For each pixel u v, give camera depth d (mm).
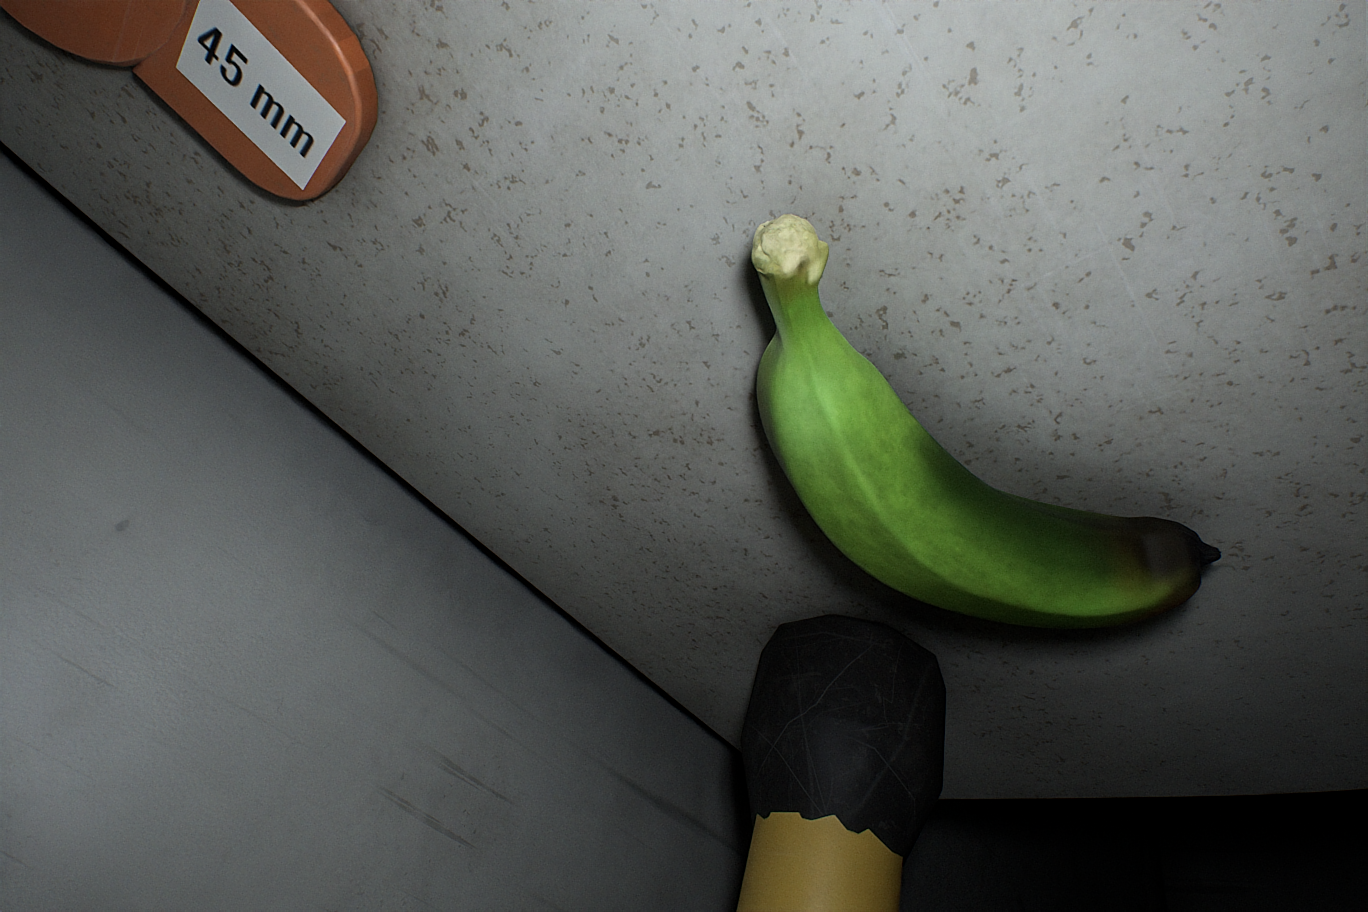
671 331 128
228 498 177
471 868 192
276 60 106
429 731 196
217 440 180
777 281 94
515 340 142
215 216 142
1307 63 75
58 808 135
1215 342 99
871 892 135
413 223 128
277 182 124
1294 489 112
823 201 103
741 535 164
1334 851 574
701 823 258
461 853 191
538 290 131
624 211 114
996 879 410
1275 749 161
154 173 139
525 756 215
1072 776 197
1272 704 150
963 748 204
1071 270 99
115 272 175
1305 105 77
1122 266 96
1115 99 83
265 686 170
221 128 119
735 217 109
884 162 96
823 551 159
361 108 109
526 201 118
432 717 198
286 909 158
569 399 149
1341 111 77
